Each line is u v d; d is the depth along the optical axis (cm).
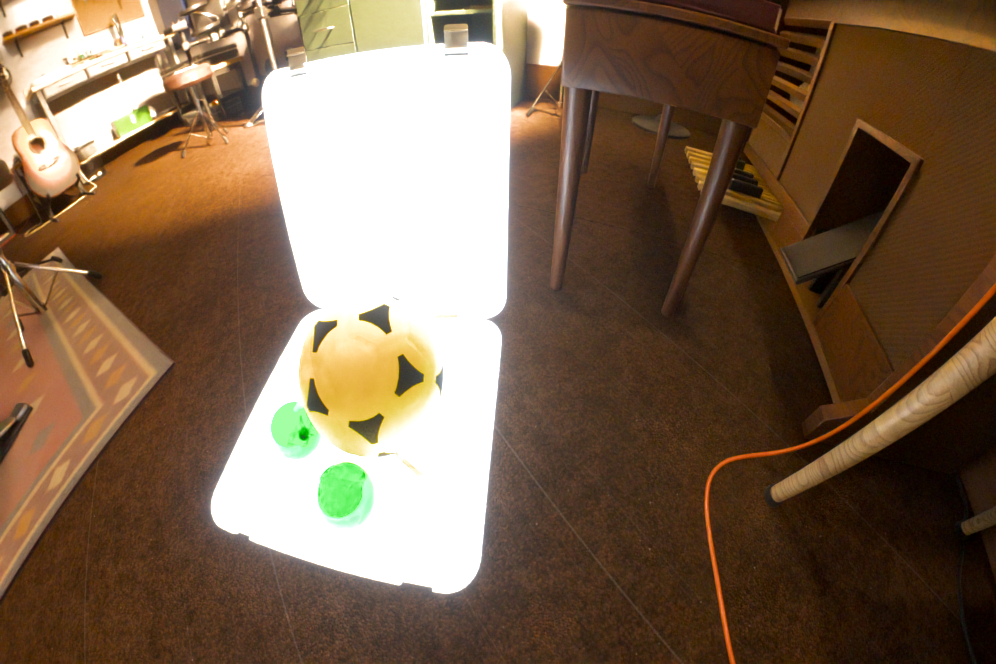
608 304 65.6
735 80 33.7
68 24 134.8
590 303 65.7
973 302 20.9
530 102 178.4
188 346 56.8
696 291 68.7
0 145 111.7
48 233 113.5
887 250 38.1
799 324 62.1
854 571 29.8
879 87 38.7
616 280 70.6
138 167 170.3
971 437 28.7
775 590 30.8
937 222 27.9
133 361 52.5
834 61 51.9
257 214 94.7
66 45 140.4
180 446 42.2
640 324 62.0
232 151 151.4
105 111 198.1
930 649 19.7
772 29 28.6
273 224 89.3
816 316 55.9
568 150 48.5
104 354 53.2
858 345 42.5
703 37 32.1
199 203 106.5
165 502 35.8
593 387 52.8
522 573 35.2
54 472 33.3
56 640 18.4
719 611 30.4
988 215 19.6
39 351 52.1
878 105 39.4
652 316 63.4
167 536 32.8
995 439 26.3
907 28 29.3
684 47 33.7
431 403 39.1
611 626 30.9
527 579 34.7
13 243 115.5
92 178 171.6
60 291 70.9
